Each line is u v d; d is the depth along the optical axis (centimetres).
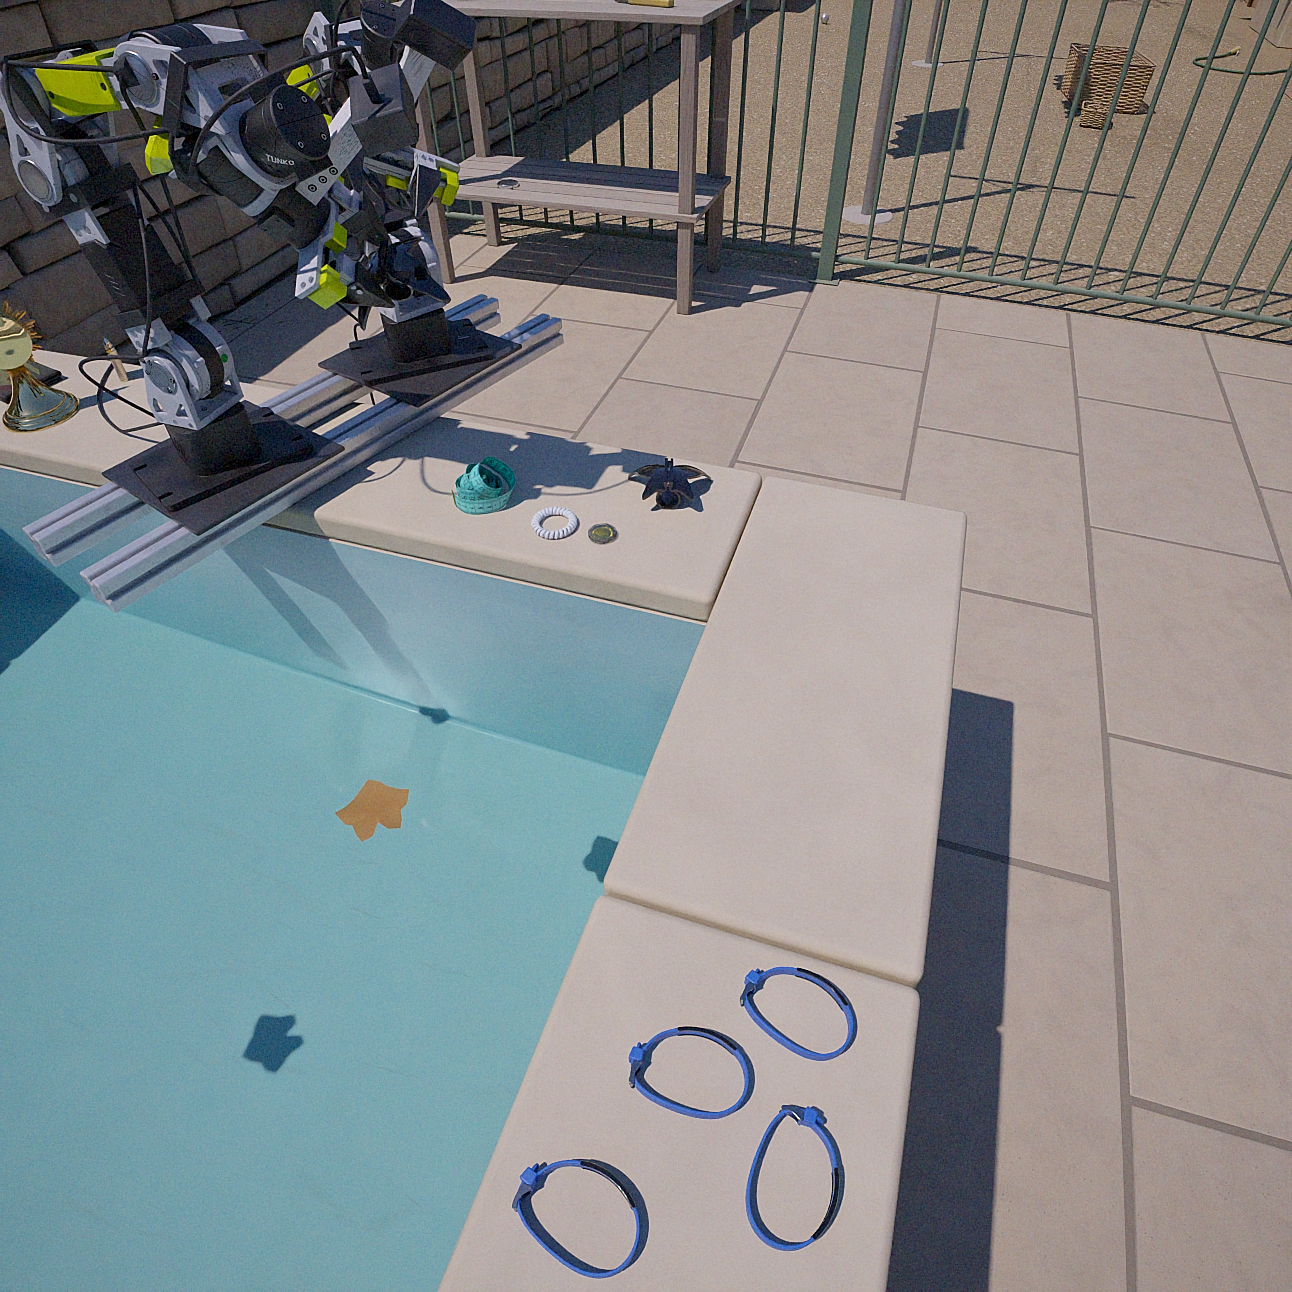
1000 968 109.6
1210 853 121.1
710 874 63.2
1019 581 164.8
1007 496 185.2
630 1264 45.8
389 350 112.9
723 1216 47.4
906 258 285.7
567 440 106.6
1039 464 194.4
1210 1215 88.6
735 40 587.7
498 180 254.1
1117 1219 88.9
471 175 258.3
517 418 209.7
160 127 65.0
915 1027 55.2
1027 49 576.0
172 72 58.9
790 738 72.4
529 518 94.9
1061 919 114.3
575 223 311.1
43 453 106.1
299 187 69.6
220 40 63.7
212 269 247.6
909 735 72.5
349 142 66.8
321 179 69.3
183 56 58.2
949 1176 92.4
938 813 67.2
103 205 76.2
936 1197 90.9
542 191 246.1
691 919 62.0
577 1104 51.8
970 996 107.0
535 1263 45.8
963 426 206.3
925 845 64.8
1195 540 174.1
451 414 211.1
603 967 58.1
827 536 92.3
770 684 76.8
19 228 188.8
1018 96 467.1
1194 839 122.9
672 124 415.3
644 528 93.5
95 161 71.9
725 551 90.6
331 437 100.2
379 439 103.9
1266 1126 95.0
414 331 107.7
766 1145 50.1
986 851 122.2
